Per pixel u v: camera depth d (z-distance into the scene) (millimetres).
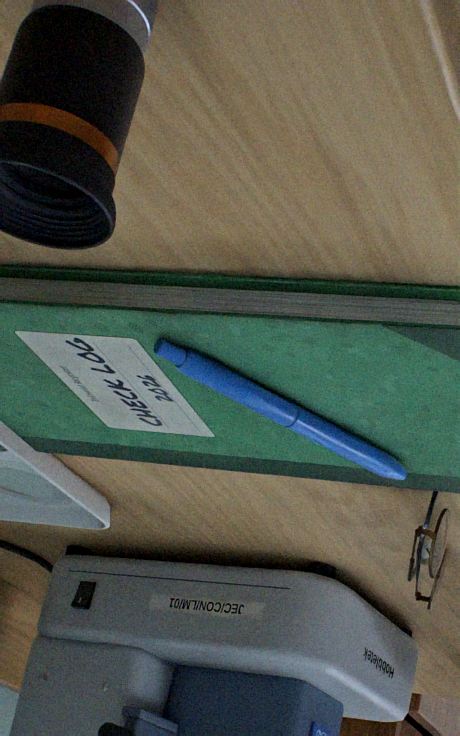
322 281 482
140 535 881
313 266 475
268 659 838
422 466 596
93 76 326
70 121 321
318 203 433
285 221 449
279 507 759
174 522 834
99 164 325
